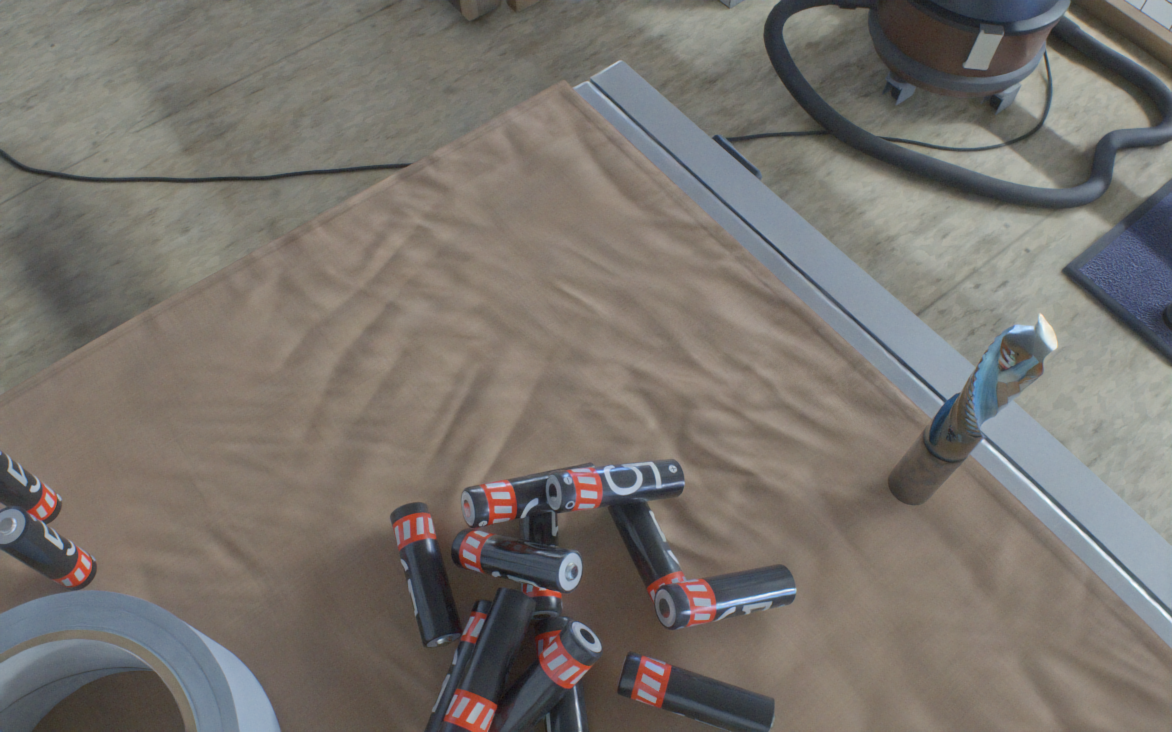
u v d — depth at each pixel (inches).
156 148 70.73
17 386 14.32
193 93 73.62
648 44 75.46
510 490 11.90
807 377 14.14
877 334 14.57
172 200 68.09
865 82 72.83
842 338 14.48
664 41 75.59
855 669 11.97
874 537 12.85
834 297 14.93
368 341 14.61
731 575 11.80
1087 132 69.91
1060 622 12.21
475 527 11.77
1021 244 64.68
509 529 13.00
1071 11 76.89
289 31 77.04
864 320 14.70
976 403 10.53
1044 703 11.70
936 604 12.37
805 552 12.76
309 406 14.04
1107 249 63.87
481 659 11.12
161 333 14.76
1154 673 11.83
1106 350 60.28
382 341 14.61
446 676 11.62
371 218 15.86
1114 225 65.42
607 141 16.65
